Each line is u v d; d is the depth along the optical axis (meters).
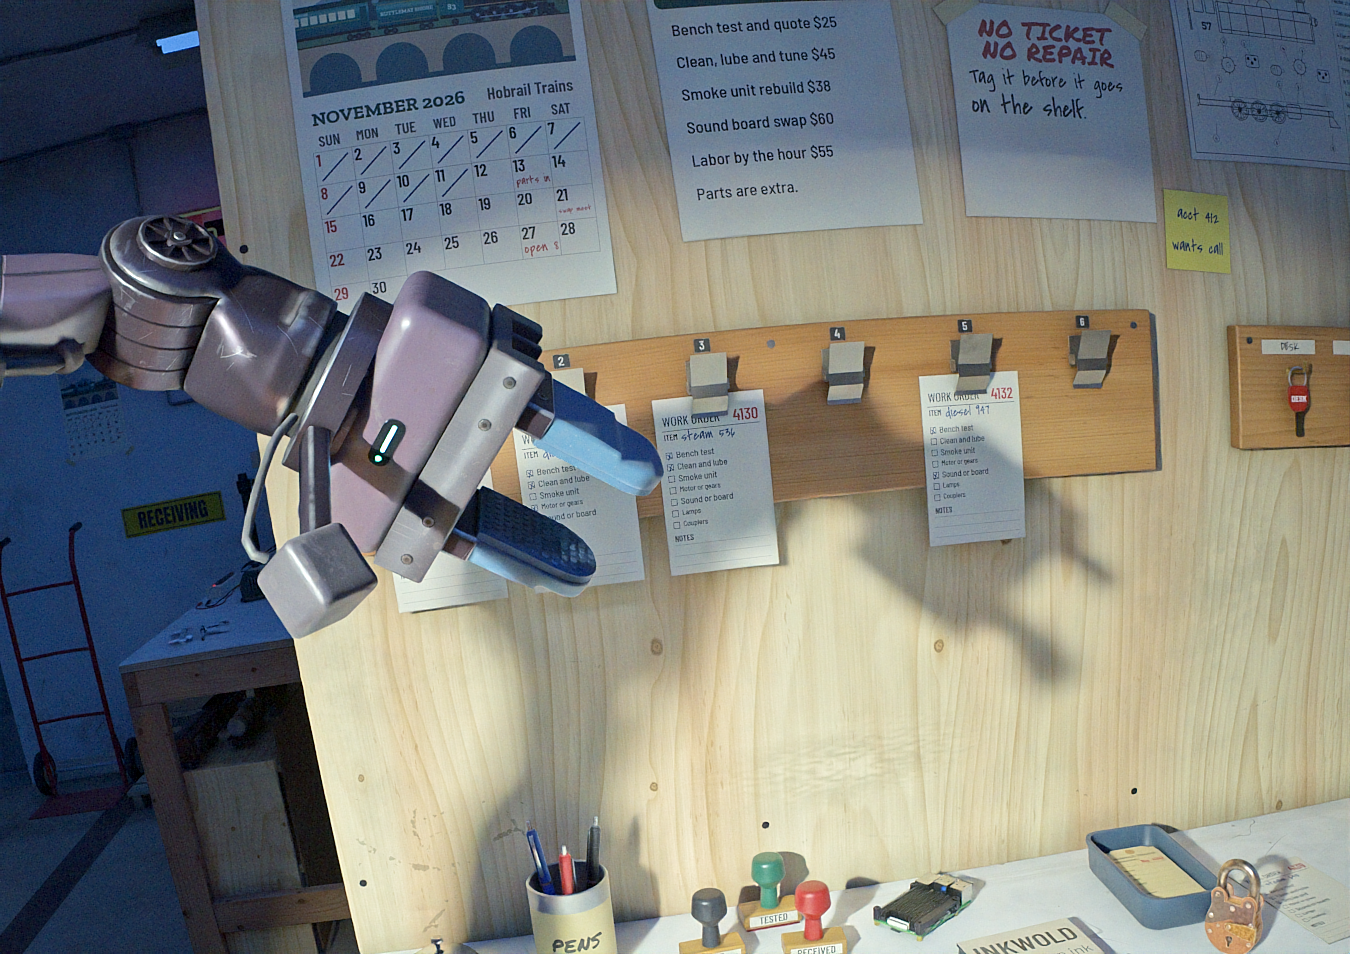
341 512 0.390
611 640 0.984
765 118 0.834
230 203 0.846
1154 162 0.844
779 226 0.866
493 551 0.410
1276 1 0.782
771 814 1.044
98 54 2.994
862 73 0.821
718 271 0.880
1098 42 0.806
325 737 1.005
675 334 0.897
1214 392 0.916
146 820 4.225
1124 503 0.952
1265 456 0.937
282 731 2.809
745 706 1.008
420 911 1.065
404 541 0.399
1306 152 0.833
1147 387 0.895
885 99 0.828
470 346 0.351
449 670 0.988
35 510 4.489
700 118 0.834
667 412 0.898
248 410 0.364
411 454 0.375
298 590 0.316
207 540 4.569
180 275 0.336
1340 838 0.982
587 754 1.018
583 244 0.868
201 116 3.976
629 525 0.928
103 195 4.061
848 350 0.862
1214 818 1.065
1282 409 0.901
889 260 0.878
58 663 4.719
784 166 0.849
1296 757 1.045
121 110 3.659
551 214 0.859
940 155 0.846
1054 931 0.899
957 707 1.014
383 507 0.389
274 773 2.748
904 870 1.069
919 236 0.871
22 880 3.792
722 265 0.878
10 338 0.317
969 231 0.869
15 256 0.320
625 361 0.884
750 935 1.014
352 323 0.353
